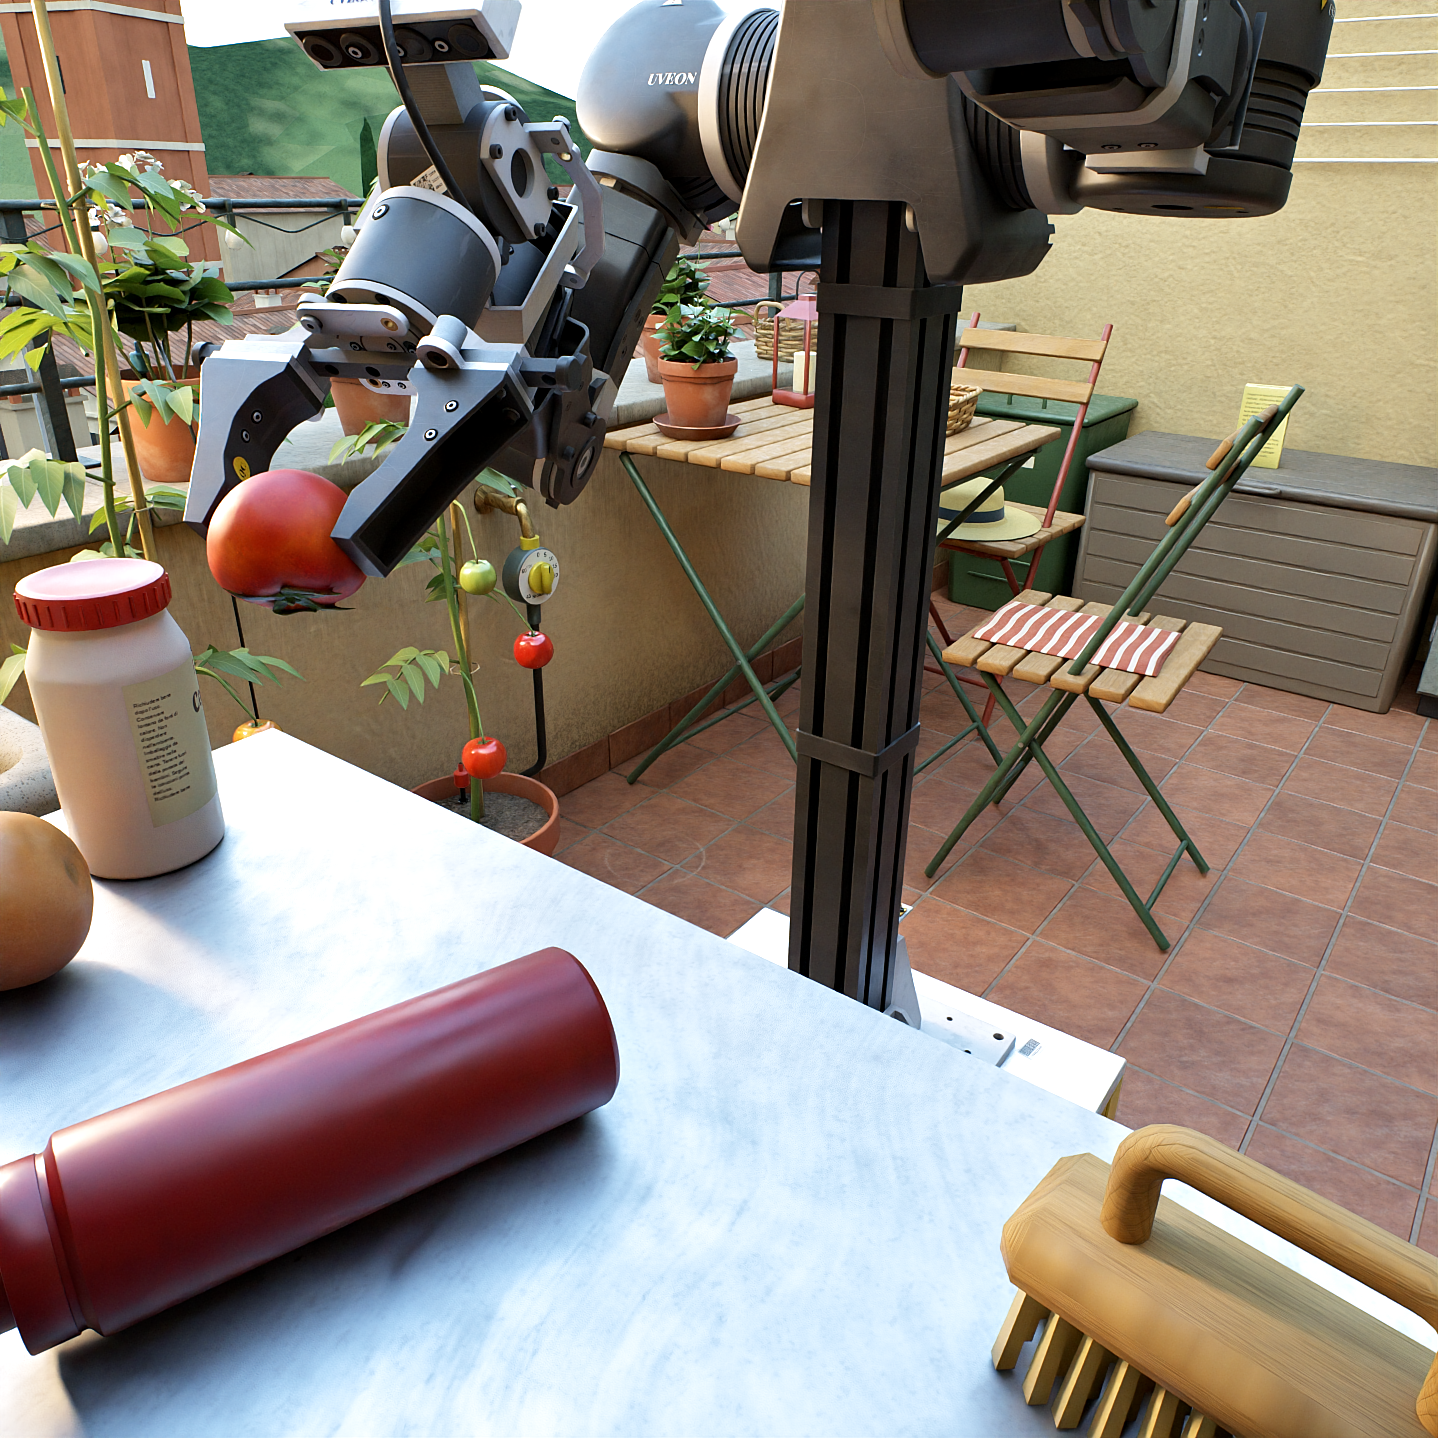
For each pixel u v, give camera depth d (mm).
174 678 485
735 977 449
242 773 595
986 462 1892
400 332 440
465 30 421
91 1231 282
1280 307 2940
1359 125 2698
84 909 433
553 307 609
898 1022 426
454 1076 332
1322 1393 238
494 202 477
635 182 663
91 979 442
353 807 565
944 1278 327
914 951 1842
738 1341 308
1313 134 2775
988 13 354
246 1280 323
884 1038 418
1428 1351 247
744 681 2723
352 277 438
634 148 658
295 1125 310
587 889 503
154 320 1459
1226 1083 1581
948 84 548
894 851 809
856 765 749
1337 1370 243
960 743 2529
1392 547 2563
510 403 427
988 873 2054
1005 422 2169
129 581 472
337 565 410
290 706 1719
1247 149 501
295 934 470
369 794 577
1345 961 1835
